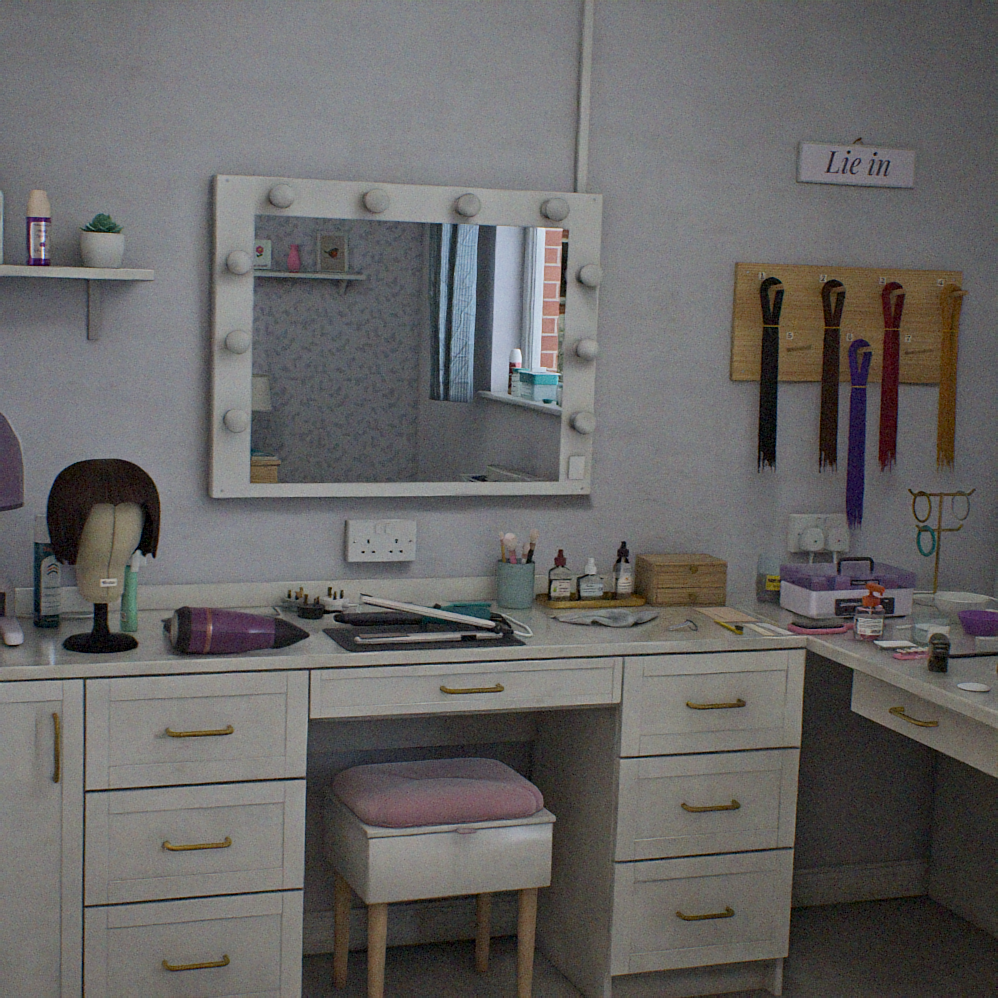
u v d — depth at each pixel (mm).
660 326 3907
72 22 3412
